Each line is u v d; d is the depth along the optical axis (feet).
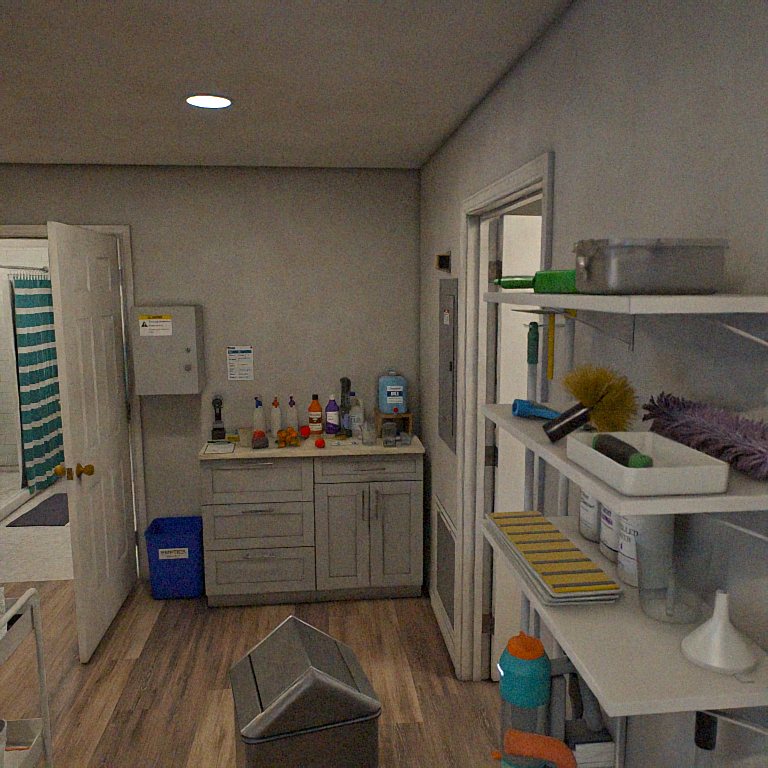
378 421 12.578
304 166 12.443
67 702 9.413
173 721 8.991
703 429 3.109
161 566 12.364
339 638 11.094
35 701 9.439
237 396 13.008
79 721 8.999
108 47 6.236
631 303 2.384
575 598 3.391
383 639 11.056
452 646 10.456
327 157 11.587
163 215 12.387
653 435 3.125
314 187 12.591
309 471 11.791
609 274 2.853
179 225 12.441
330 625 11.521
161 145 10.548
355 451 11.723
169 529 13.128
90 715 9.125
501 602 9.641
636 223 4.291
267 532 11.900
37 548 14.985
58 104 8.166
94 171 12.156
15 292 17.854
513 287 4.030
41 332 18.992
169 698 9.494
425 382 12.627
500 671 4.560
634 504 2.498
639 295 2.843
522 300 3.606
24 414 18.248
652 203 4.084
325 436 12.611
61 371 9.677
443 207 10.576
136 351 11.873
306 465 11.770
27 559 14.380
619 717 4.536
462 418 9.338
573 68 5.266
